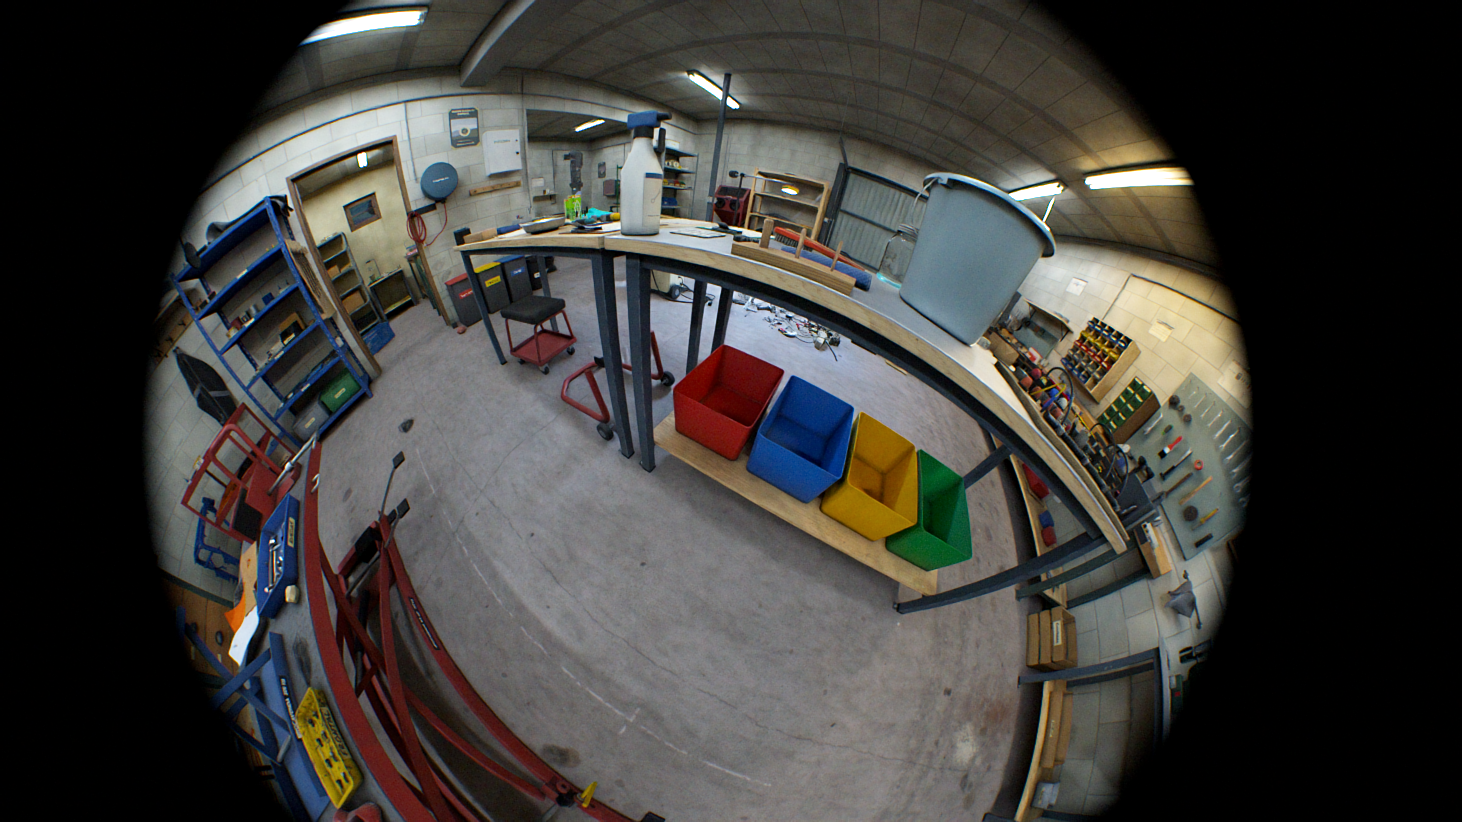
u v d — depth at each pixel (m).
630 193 0.320
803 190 2.756
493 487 0.902
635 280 0.464
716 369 1.089
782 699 0.543
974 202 0.145
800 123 1.910
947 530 0.675
